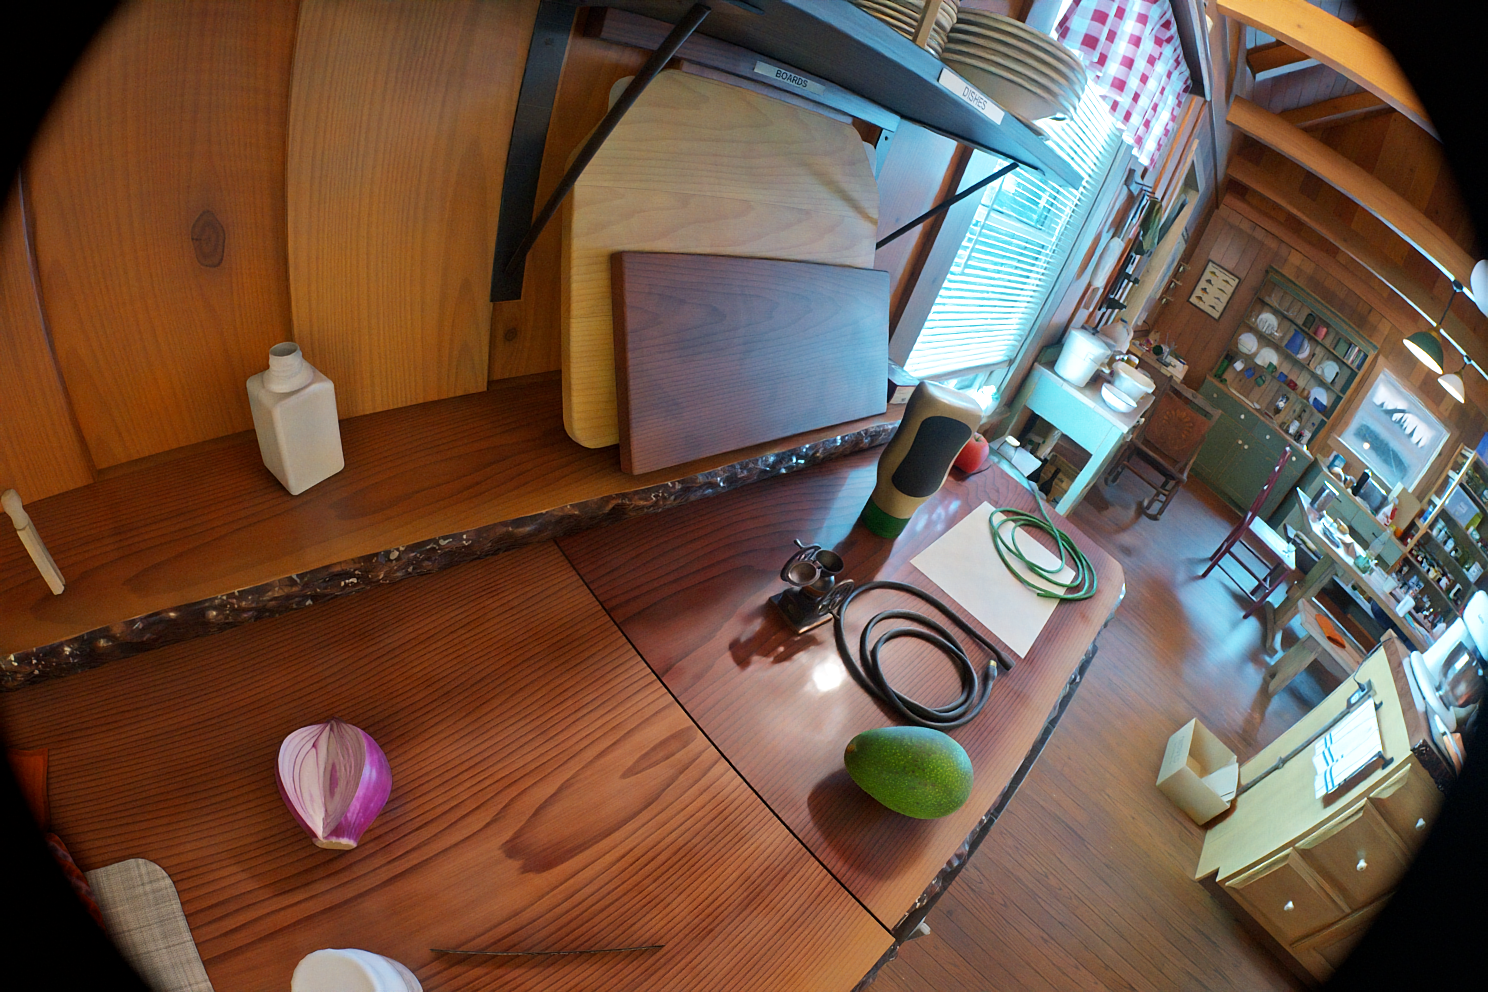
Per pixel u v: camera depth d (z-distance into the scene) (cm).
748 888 31.0
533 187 46.8
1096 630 62.0
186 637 29.0
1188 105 165.5
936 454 57.9
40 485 26.0
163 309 30.7
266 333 39.1
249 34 23.4
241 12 21.8
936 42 40.8
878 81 41.7
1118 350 233.1
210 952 15.7
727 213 55.5
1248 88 230.6
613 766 35.6
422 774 30.5
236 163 29.0
